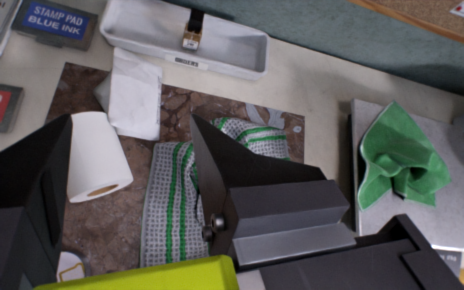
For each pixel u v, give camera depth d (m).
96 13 0.528
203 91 0.548
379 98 0.687
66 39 0.480
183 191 0.467
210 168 0.104
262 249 0.083
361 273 0.085
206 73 0.562
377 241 0.101
